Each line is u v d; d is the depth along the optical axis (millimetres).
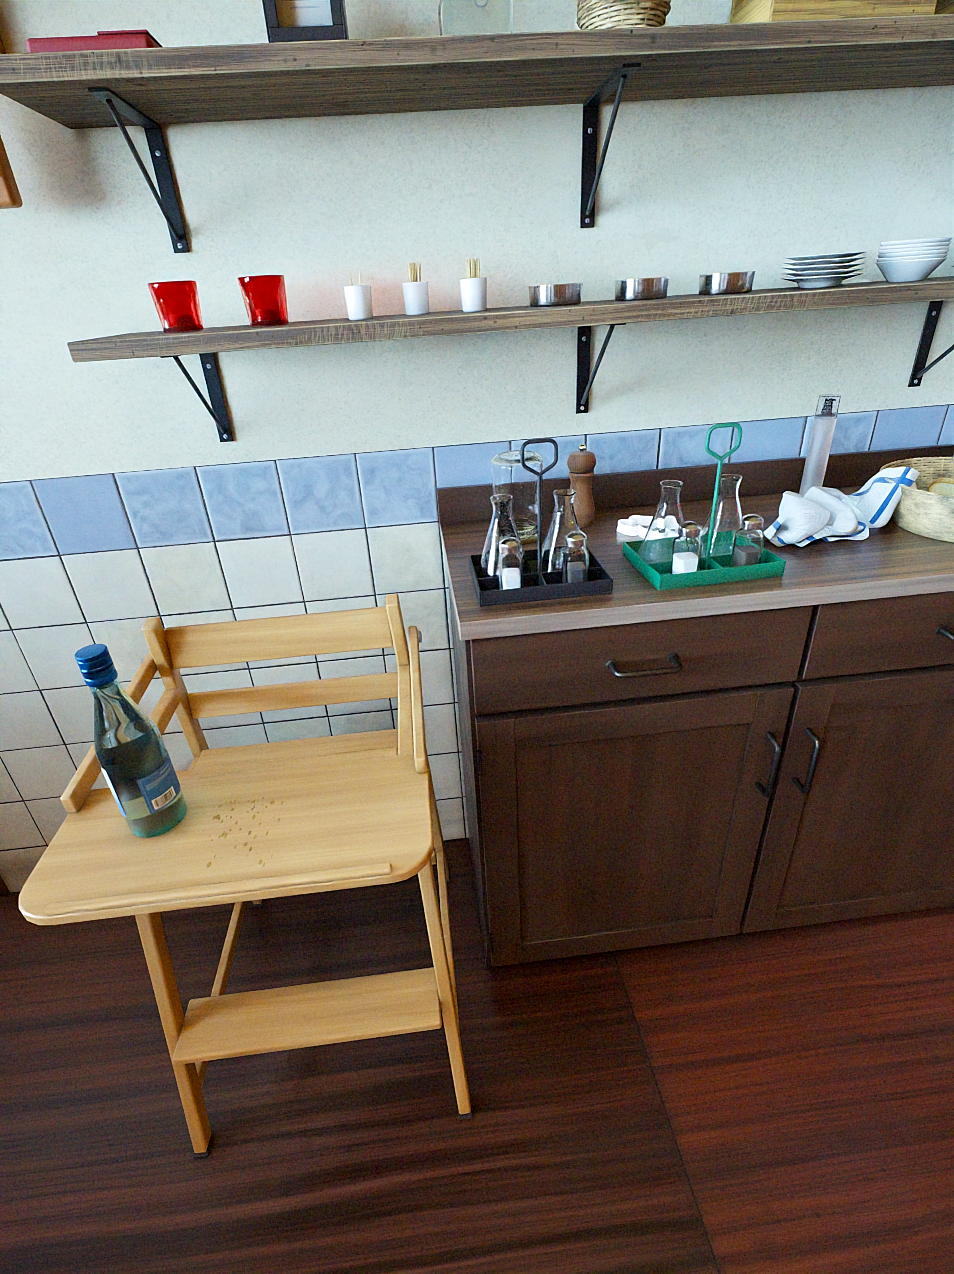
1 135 933
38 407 1110
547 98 942
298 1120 1151
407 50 757
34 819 1539
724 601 917
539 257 1079
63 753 1457
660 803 1120
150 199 987
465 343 1131
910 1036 1214
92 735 1442
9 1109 1195
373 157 990
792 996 1294
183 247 1017
